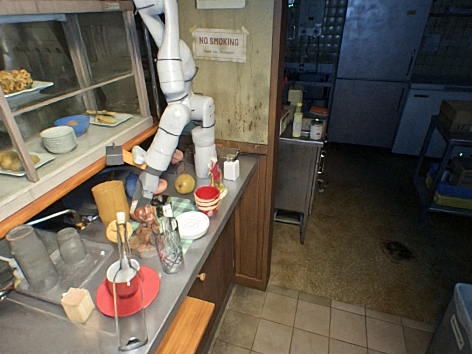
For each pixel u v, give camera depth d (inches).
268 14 43.69
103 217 37.78
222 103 53.08
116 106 150.55
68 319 27.13
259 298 73.11
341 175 124.49
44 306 28.34
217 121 55.21
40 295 28.38
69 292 26.61
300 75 152.17
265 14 43.81
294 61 155.21
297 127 72.72
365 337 64.34
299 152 74.65
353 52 122.04
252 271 73.12
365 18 115.01
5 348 24.90
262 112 51.62
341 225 96.61
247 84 49.94
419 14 109.37
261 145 54.14
